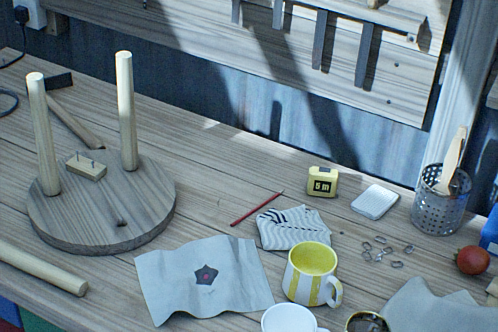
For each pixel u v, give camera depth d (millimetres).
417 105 1413
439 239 1384
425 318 1186
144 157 1484
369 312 1027
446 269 1317
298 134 1724
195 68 1769
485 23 1245
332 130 1668
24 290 1209
